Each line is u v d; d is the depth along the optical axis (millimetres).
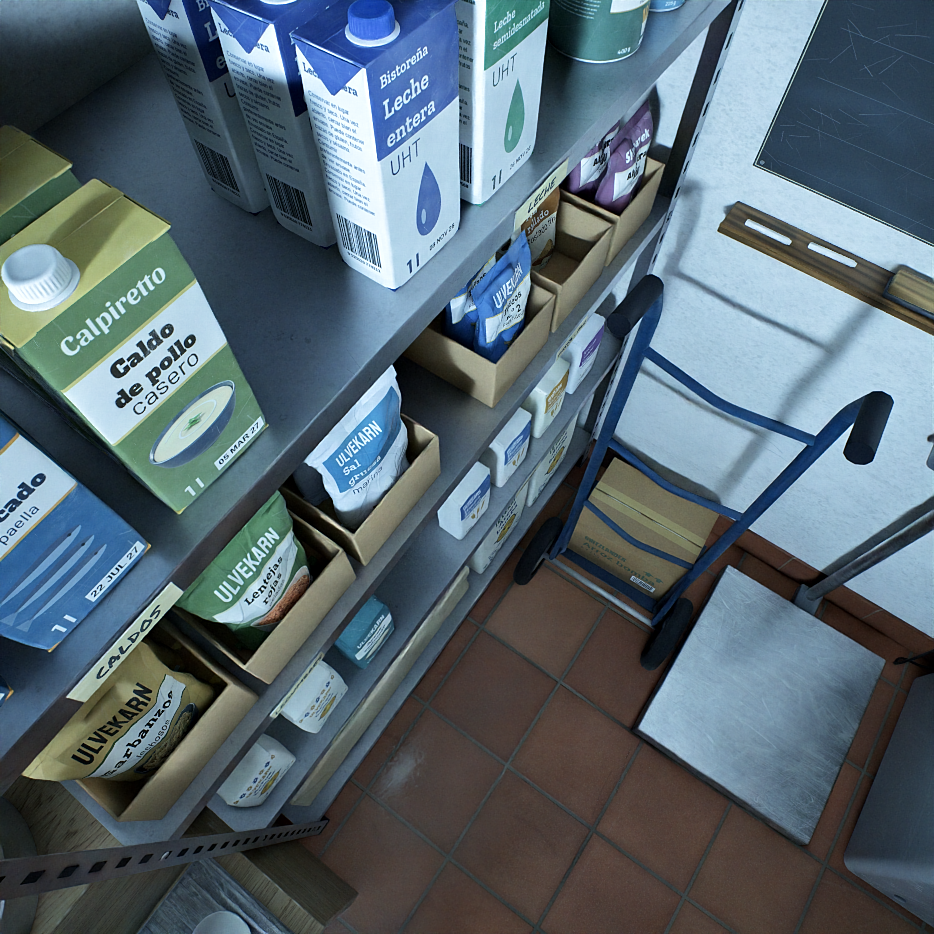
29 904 761
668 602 1552
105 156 610
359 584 816
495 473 1255
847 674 1594
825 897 1450
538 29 492
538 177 592
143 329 331
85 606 409
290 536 678
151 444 383
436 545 1252
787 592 1769
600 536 1648
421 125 435
